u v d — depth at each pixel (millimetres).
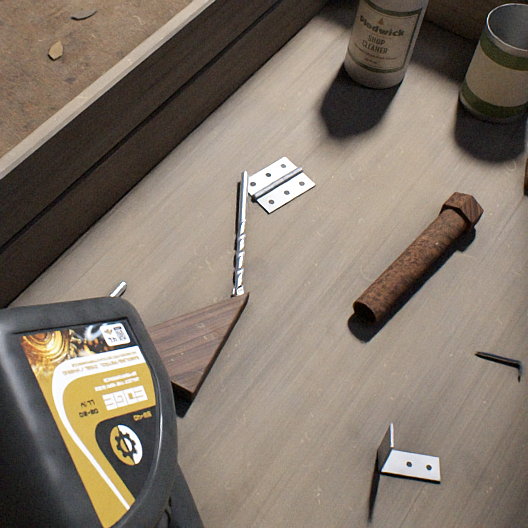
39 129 759
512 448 769
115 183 902
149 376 685
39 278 868
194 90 945
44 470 564
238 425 776
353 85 1050
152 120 899
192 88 938
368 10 976
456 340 835
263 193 935
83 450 592
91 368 646
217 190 943
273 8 1011
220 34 928
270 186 940
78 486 569
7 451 572
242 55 1002
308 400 792
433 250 868
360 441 769
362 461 758
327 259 890
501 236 913
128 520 579
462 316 851
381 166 970
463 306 858
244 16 954
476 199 943
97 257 885
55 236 854
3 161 735
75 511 558
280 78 1055
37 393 595
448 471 755
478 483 749
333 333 836
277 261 887
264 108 1023
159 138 934
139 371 680
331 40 1100
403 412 787
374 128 1006
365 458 760
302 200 937
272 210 925
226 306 830
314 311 851
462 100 1030
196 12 864
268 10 1006
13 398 583
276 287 867
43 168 773
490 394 801
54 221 837
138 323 714
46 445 574
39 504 557
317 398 794
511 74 959
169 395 684
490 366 818
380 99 1036
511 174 967
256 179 952
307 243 902
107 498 580
